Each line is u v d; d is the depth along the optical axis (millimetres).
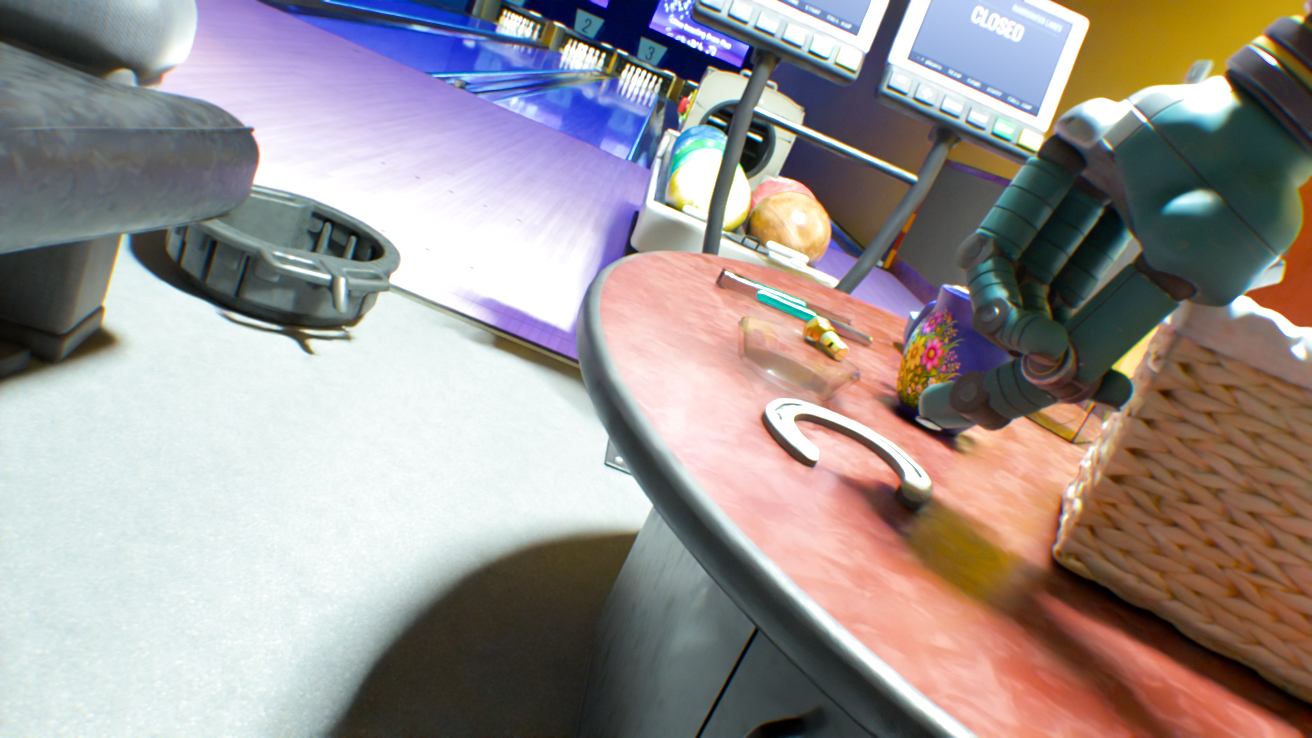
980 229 635
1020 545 681
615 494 1785
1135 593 644
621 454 606
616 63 25286
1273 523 604
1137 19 5058
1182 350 612
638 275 995
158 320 1686
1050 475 916
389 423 1681
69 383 1390
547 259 3254
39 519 1105
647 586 991
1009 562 638
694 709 685
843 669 440
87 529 1122
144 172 1151
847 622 462
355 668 1089
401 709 1059
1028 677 487
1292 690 612
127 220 1167
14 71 1083
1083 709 479
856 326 1247
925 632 487
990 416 627
